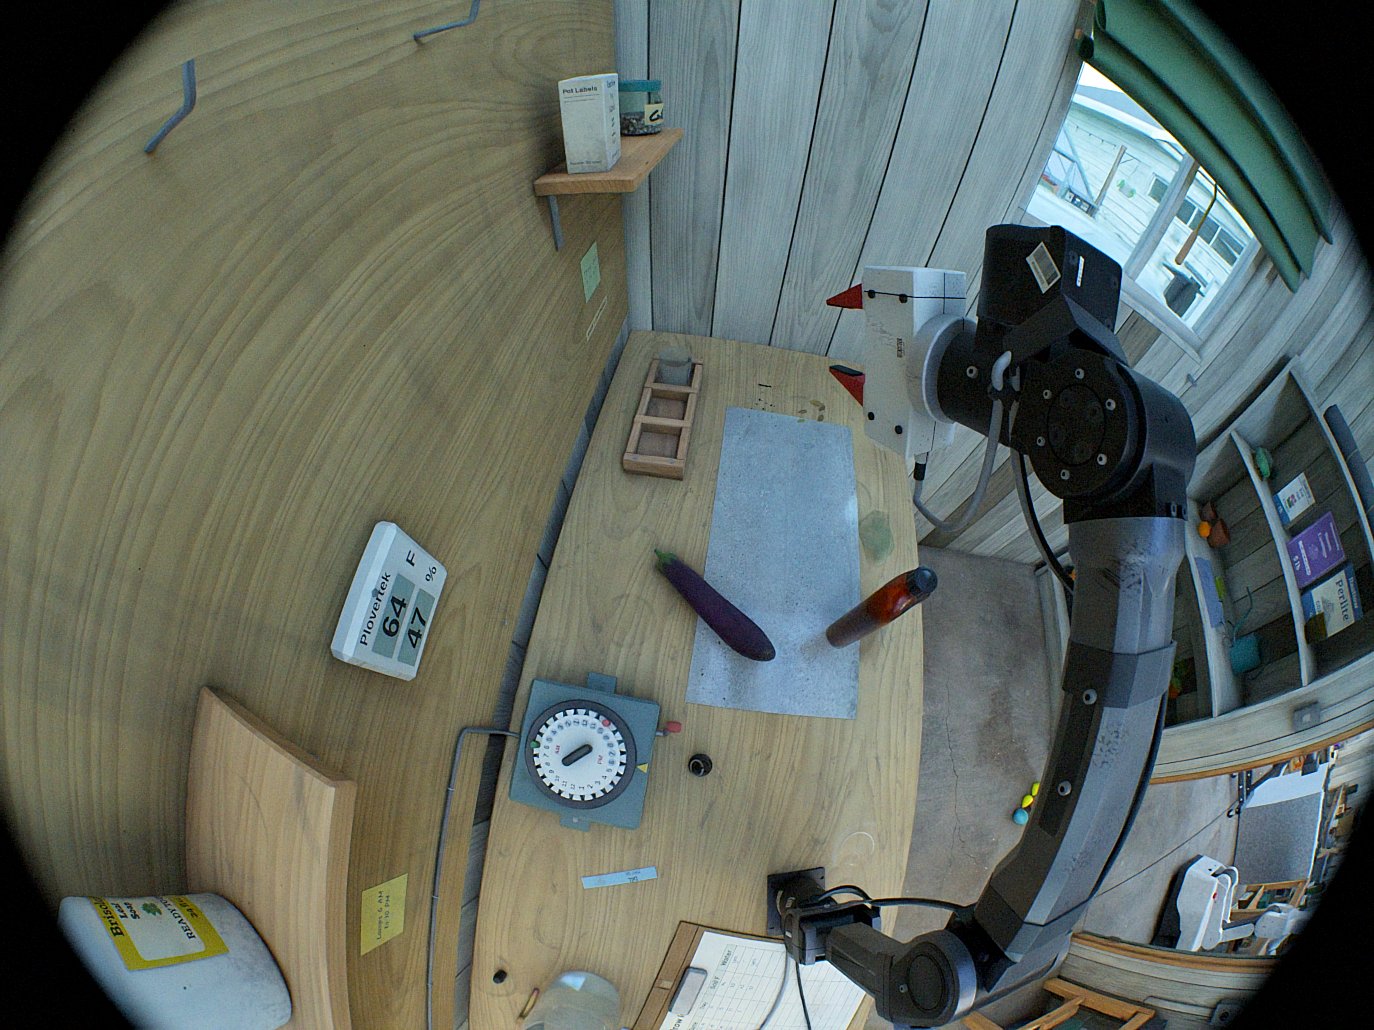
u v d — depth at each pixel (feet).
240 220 0.268
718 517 2.200
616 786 1.443
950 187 1.589
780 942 1.248
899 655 1.882
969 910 0.415
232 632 0.423
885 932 1.237
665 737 1.710
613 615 1.955
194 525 0.344
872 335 0.789
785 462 2.373
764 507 2.234
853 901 1.064
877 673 1.844
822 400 2.622
